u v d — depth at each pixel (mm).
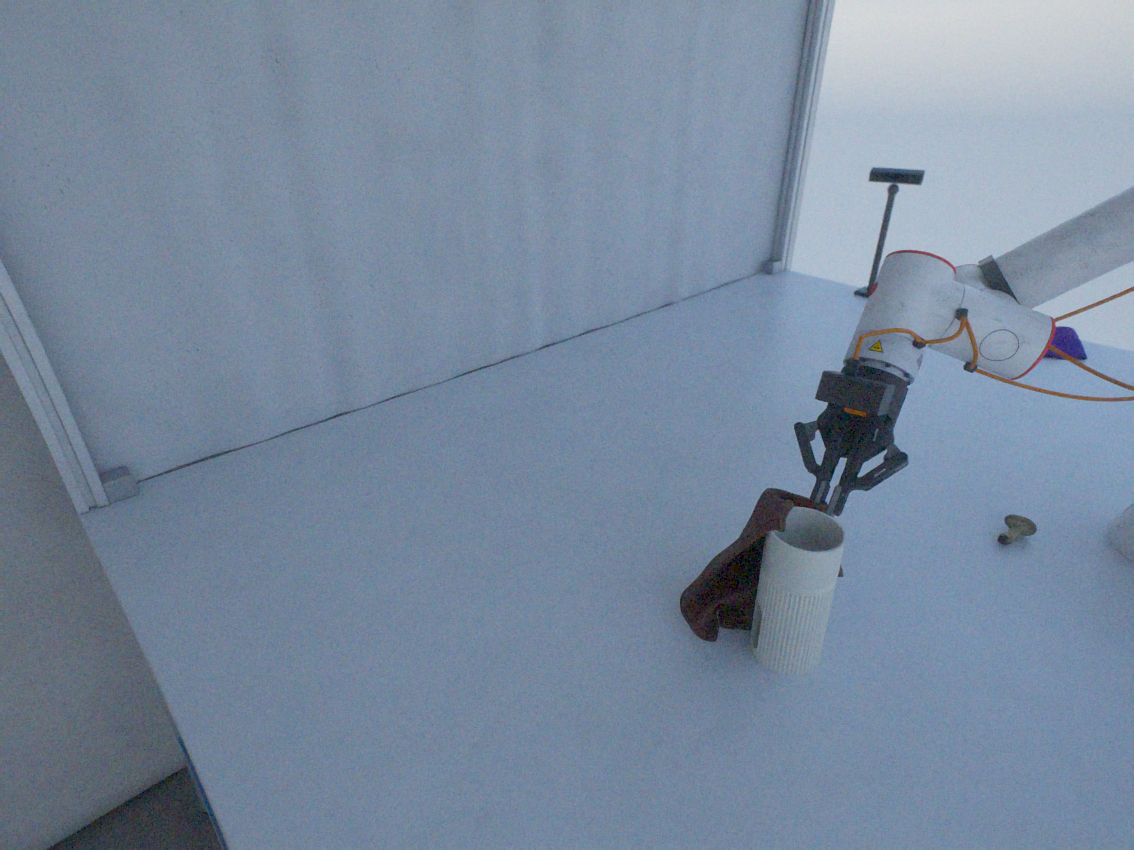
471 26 1256
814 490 812
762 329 1741
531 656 833
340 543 1018
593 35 1436
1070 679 815
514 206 1452
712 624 864
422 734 745
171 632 875
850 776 706
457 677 808
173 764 1511
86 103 959
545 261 1567
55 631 1260
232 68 1043
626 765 713
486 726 752
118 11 947
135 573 969
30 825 1378
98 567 1261
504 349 1574
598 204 1606
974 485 1146
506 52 1320
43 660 1268
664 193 1740
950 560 986
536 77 1385
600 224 1632
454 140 1315
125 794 1469
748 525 786
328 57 1123
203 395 1183
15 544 1171
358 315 1305
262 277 1174
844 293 1969
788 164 2015
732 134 1834
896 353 790
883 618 889
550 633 863
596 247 1652
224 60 1034
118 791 1457
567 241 1581
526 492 1125
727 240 1988
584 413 1360
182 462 1202
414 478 1163
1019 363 803
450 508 1089
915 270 805
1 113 916
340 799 686
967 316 794
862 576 956
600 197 1602
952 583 946
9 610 1205
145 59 976
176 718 769
